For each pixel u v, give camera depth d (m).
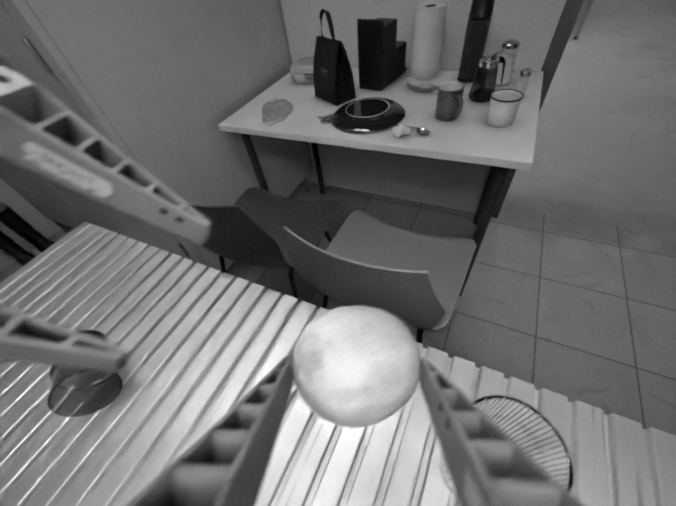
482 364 1.187
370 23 1.057
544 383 1.115
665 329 1.185
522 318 1.290
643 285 1.318
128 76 0.904
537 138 2.154
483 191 1.523
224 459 0.100
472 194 1.666
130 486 0.373
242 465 0.087
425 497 0.330
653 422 0.997
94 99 0.843
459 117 0.988
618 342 1.176
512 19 1.085
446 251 0.991
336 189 2.060
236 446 0.099
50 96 0.131
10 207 1.898
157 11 0.929
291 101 1.256
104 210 1.422
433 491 0.333
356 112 1.044
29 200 1.925
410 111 1.060
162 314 0.541
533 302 1.331
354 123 1.004
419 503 0.329
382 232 1.097
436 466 0.347
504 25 1.106
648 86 2.435
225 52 1.186
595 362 1.139
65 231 2.124
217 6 1.104
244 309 0.525
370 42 1.101
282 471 0.363
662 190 1.671
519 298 1.353
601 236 1.519
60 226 2.088
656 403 1.030
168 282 0.590
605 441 0.352
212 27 1.108
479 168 1.541
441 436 0.117
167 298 0.564
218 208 0.745
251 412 0.114
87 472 0.389
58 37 0.744
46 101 0.132
